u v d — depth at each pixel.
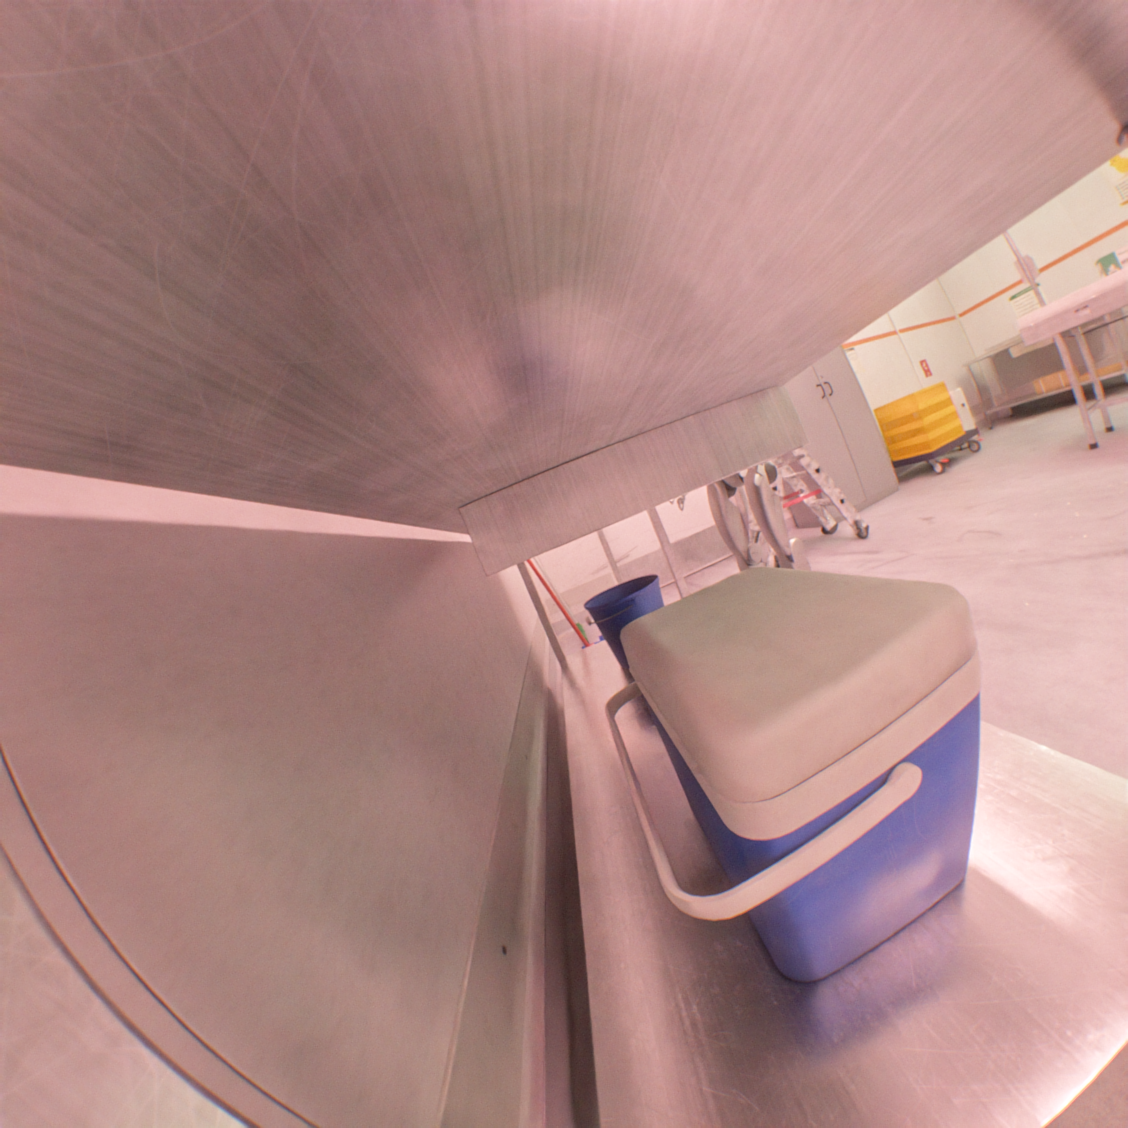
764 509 1.199
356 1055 0.122
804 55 0.054
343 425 0.195
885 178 0.113
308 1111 0.072
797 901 0.192
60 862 0.065
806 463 2.005
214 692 0.198
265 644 0.266
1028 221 1.701
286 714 0.256
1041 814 0.194
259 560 0.295
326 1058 0.106
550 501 0.574
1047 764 0.230
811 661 0.231
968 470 2.049
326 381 0.151
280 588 0.312
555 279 0.150
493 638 1.060
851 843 0.191
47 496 0.115
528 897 0.469
